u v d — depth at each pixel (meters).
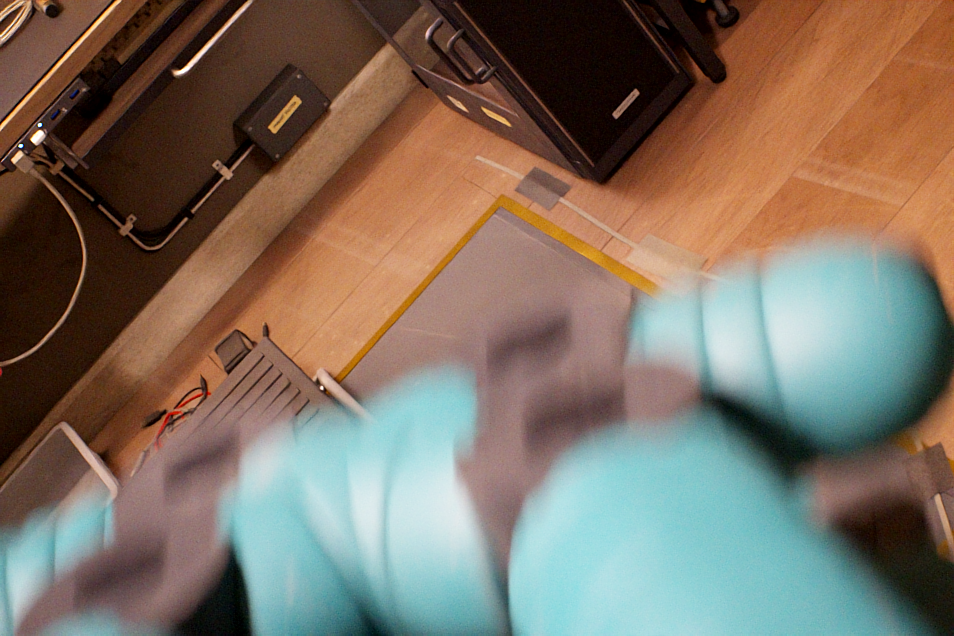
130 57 1.991
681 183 2.333
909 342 0.115
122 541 0.123
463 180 2.635
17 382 2.719
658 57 2.372
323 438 0.125
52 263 2.677
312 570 0.116
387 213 2.701
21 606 0.120
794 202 2.182
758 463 0.102
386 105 2.867
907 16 2.267
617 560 0.094
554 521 0.103
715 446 0.104
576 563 0.097
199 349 2.784
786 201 2.192
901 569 0.145
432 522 0.113
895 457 1.850
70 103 1.908
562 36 2.280
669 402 0.109
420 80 2.705
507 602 0.112
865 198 2.112
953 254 1.973
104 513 0.132
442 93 2.676
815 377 0.116
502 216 2.523
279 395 2.409
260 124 2.729
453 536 0.112
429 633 0.116
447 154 2.703
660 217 2.317
